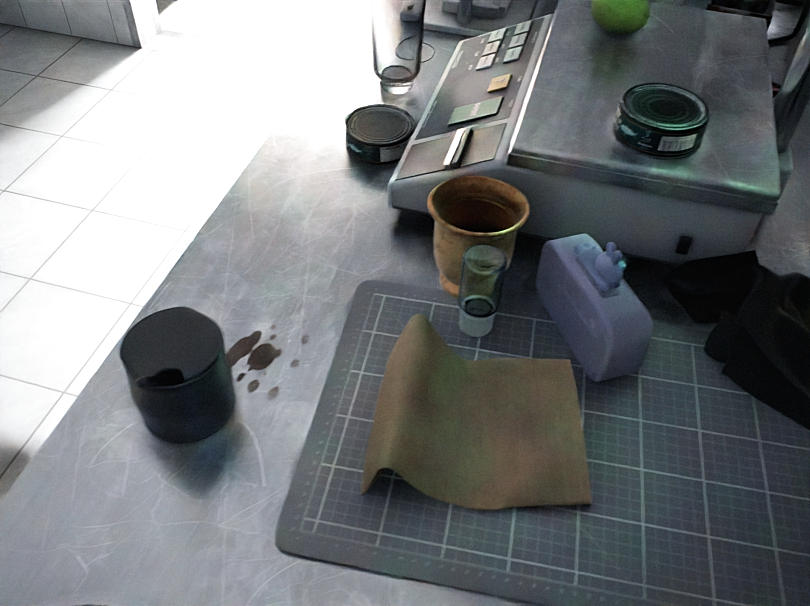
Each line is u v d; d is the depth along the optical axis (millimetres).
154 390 588
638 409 674
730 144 736
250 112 2613
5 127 2522
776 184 693
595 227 776
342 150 940
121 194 2292
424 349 640
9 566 567
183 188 2317
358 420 660
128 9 2798
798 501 614
